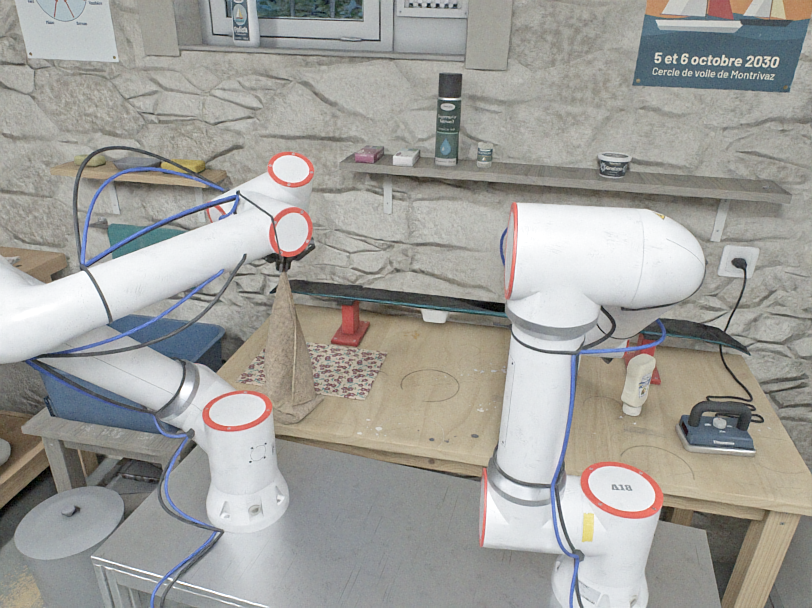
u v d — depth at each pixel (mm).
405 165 1559
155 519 1082
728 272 1629
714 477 1254
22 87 1830
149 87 1749
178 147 1811
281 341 1369
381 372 1590
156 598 1869
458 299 1683
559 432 799
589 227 664
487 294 1811
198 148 1799
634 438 1365
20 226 2051
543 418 778
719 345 1670
